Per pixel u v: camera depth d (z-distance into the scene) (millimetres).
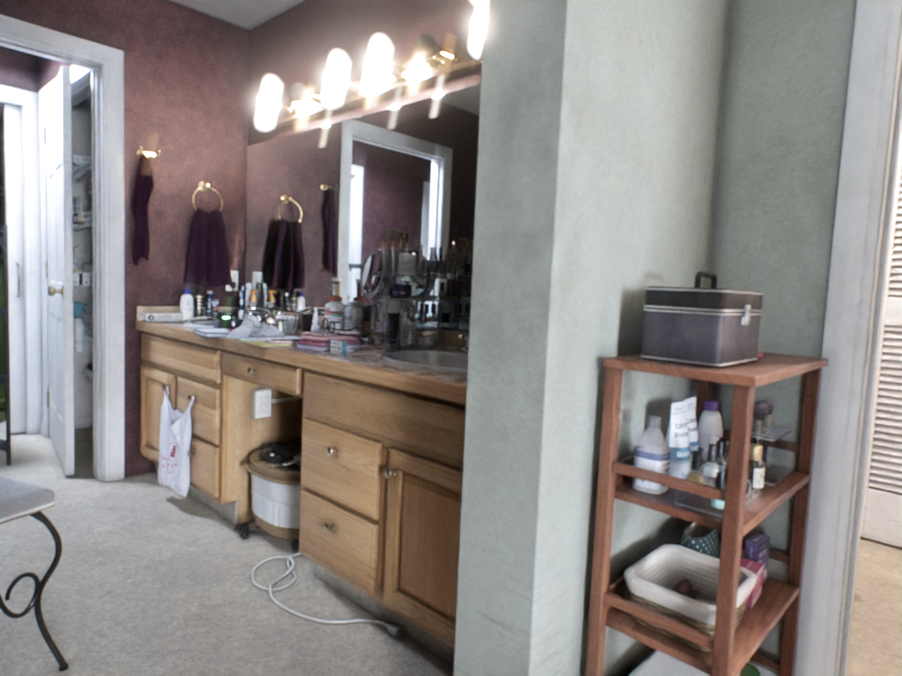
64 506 2653
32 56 3612
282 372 2084
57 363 3267
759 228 1539
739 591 1198
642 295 1354
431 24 2341
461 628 1266
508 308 1155
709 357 1115
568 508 1196
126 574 2080
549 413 1115
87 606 1873
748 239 1558
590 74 1116
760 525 1558
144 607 1880
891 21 1335
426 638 1726
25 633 1724
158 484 2977
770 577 1545
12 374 3709
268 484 2313
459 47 2169
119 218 2919
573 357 1160
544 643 1174
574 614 1252
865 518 2670
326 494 1921
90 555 2208
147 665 1604
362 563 1794
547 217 1087
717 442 1259
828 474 1436
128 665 1601
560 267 1100
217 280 3193
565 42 1052
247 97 3353
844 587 1432
